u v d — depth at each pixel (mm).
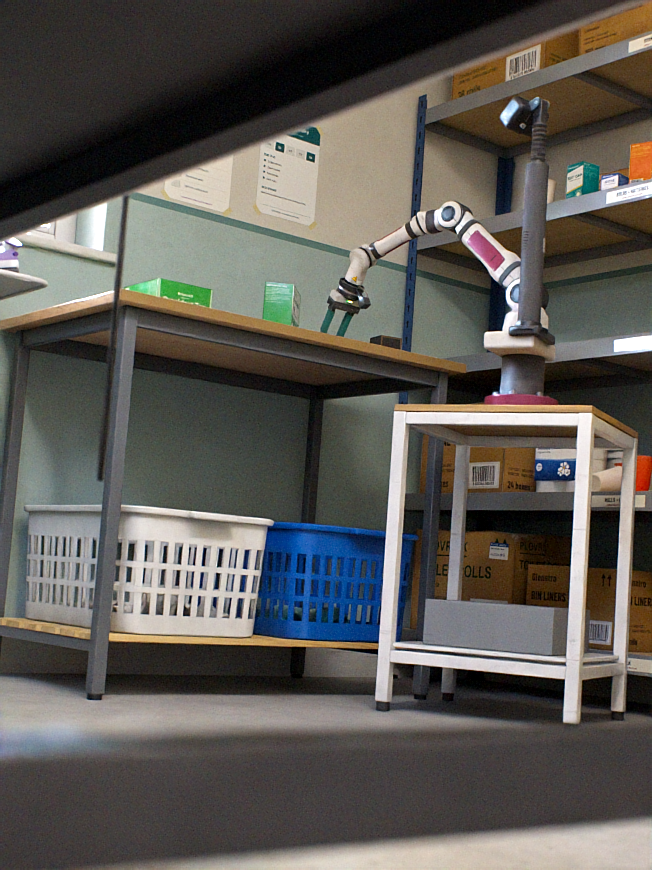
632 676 3670
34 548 3094
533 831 546
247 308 3671
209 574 2860
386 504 3964
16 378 3140
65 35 1099
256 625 3131
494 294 4263
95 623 2690
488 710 3073
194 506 3534
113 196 1428
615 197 3411
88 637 2710
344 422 3874
